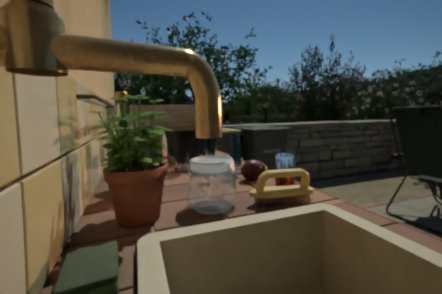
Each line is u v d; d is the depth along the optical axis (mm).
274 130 2914
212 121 202
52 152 377
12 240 252
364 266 452
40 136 332
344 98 5815
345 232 489
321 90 6771
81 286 283
